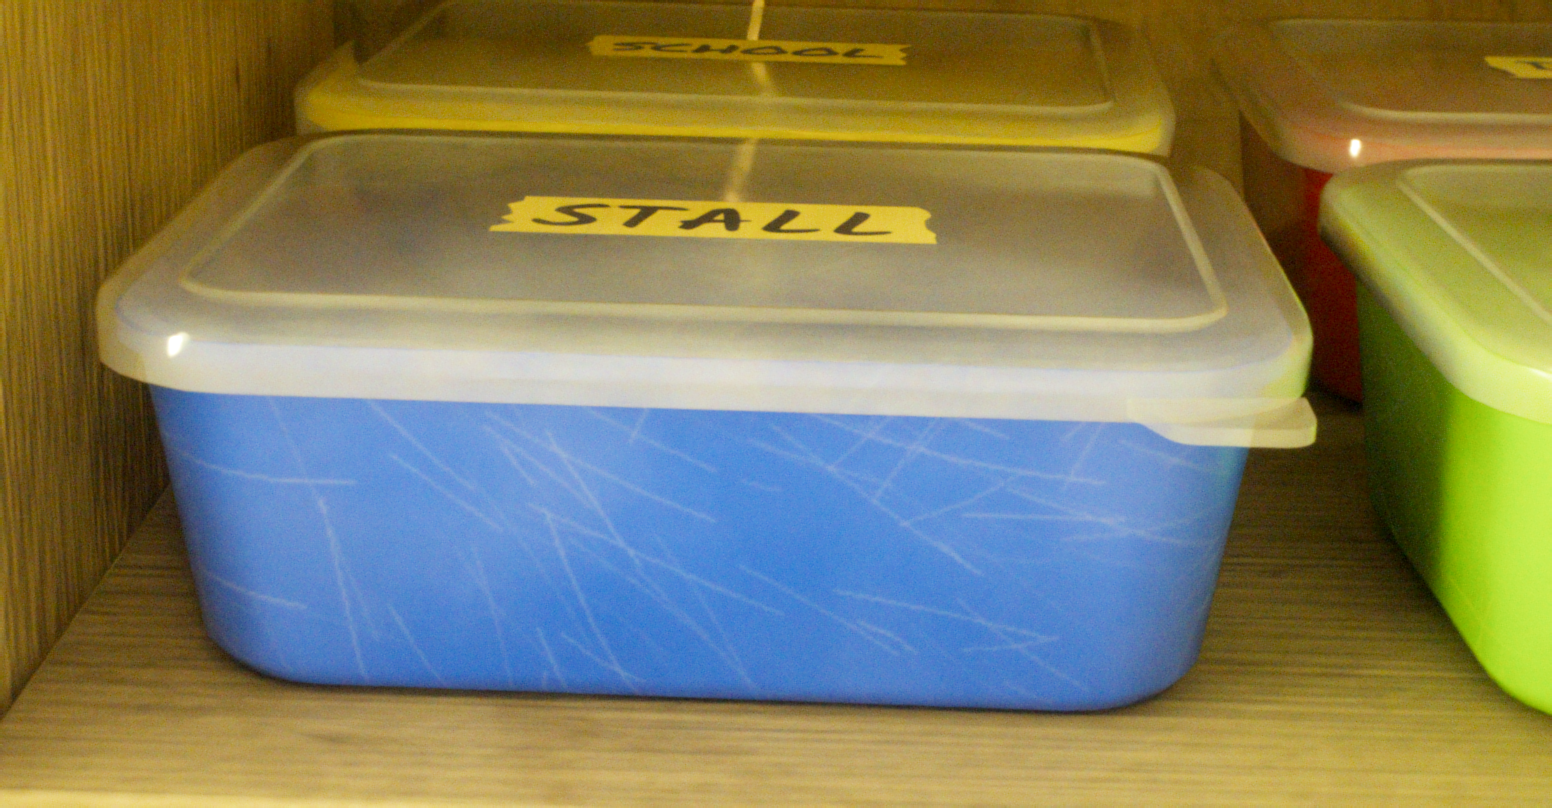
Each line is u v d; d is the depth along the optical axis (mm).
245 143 597
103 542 487
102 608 461
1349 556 496
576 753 409
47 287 448
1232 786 402
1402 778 406
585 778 401
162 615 459
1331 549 499
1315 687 438
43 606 450
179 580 474
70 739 411
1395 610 471
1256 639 457
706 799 395
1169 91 761
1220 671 444
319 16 680
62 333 457
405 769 403
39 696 426
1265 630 461
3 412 425
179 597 467
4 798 393
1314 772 407
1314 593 478
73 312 463
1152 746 415
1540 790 403
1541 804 398
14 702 426
